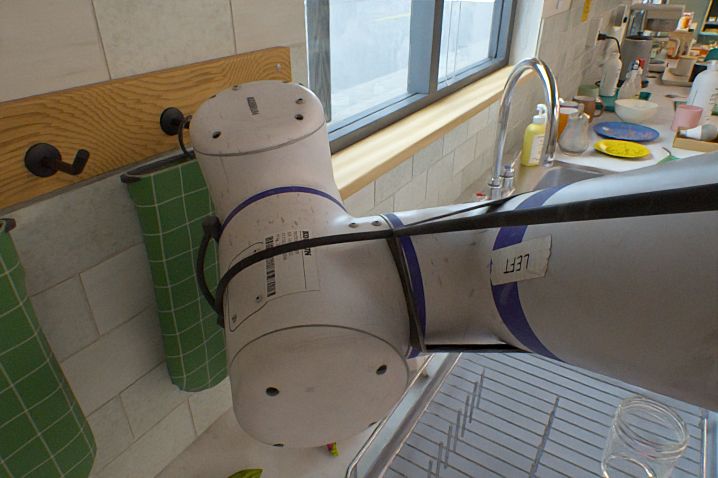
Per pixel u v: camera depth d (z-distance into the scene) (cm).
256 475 57.3
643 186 18.4
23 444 38.1
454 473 59.6
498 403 68.9
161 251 44.8
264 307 26.6
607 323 18.5
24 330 35.6
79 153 33.5
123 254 47.5
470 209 29.2
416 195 104.9
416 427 65.4
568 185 25.0
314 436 28.5
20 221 38.8
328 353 24.2
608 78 216.6
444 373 73.8
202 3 47.6
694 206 9.3
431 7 109.2
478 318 29.6
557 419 66.5
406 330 29.4
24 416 37.6
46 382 38.2
